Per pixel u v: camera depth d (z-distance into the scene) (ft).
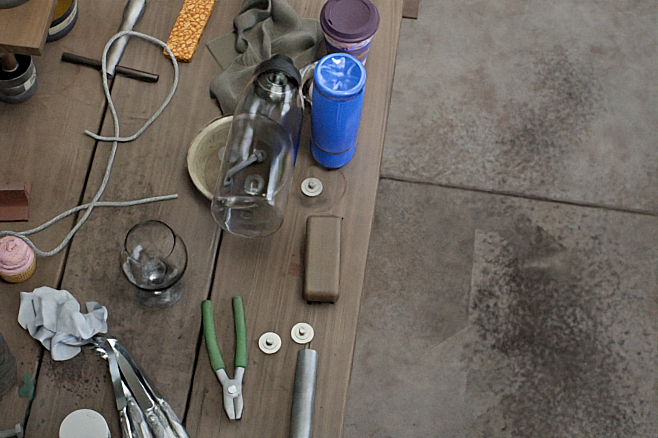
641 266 9.130
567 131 9.629
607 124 9.663
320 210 6.091
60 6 6.449
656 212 9.337
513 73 9.856
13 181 6.138
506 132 9.615
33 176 6.152
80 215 6.060
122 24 6.470
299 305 5.870
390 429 8.560
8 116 6.303
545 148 9.558
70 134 6.260
